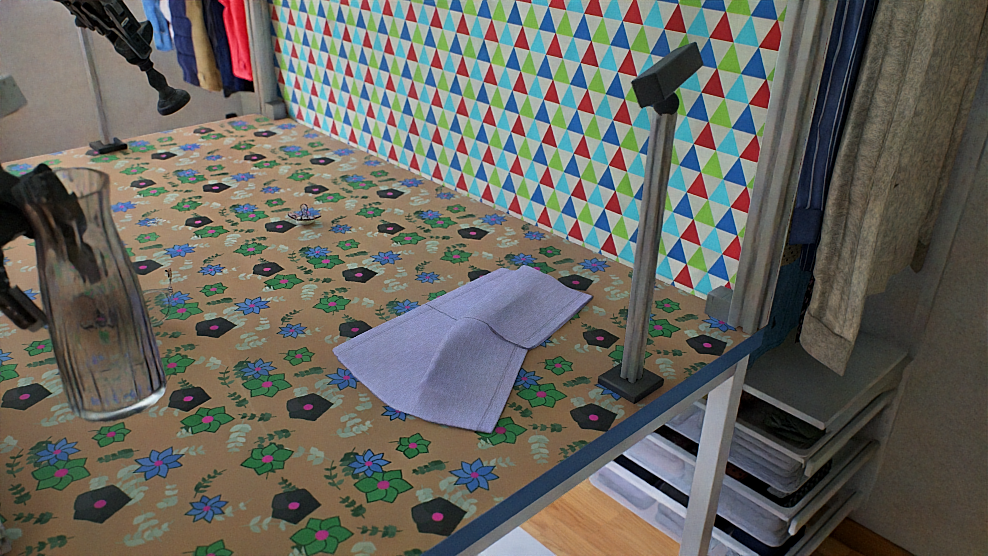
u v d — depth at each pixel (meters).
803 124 0.999
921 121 1.246
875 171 1.080
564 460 0.884
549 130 1.340
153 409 0.942
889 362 1.654
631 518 2.045
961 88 1.350
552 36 1.271
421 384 0.964
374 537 0.775
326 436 0.907
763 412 1.678
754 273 1.088
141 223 1.402
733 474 1.710
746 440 1.644
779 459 1.619
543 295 1.187
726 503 1.747
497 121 1.426
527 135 1.382
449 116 1.519
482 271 1.275
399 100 1.619
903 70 1.024
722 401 1.191
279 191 1.550
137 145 1.764
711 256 1.179
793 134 0.987
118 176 1.597
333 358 1.046
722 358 1.083
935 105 1.268
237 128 1.889
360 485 0.838
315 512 0.802
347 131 1.796
